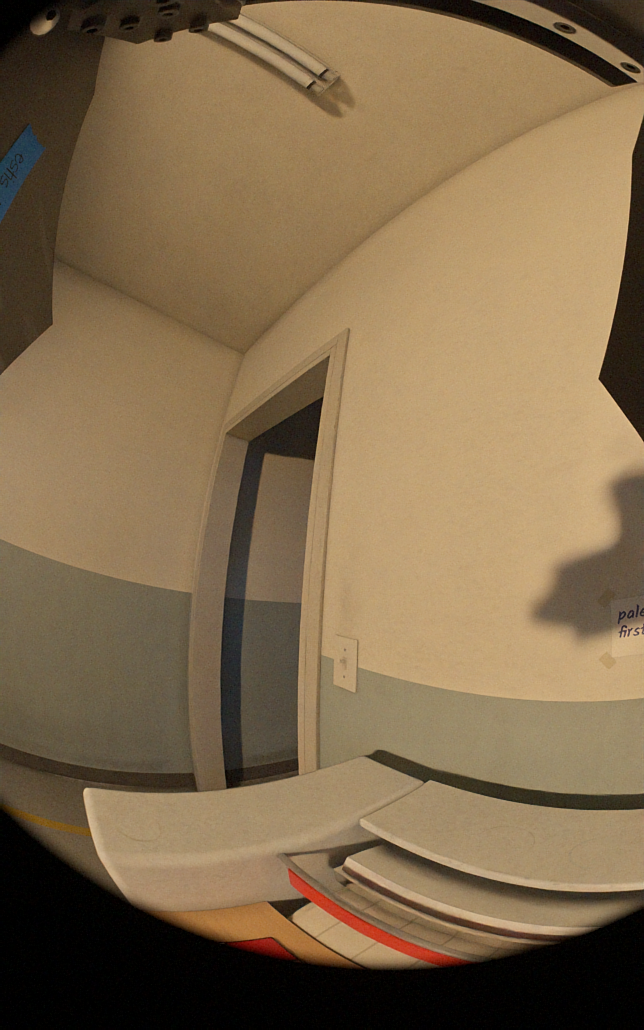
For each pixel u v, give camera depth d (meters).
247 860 0.081
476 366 0.594
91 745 0.518
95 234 0.994
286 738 1.267
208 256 1.268
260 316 1.661
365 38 0.492
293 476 2.002
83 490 1.044
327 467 0.792
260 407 1.327
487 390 0.557
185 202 0.989
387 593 0.542
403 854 0.131
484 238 0.712
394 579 0.545
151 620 1.089
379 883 0.081
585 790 0.179
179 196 0.957
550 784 0.214
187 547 1.368
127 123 0.580
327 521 0.727
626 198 0.446
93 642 0.825
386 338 0.840
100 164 0.689
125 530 1.154
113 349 1.303
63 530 0.913
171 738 0.846
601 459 0.379
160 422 1.445
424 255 0.872
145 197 0.914
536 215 0.612
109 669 0.820
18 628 0.554
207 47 0.419
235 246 1.238
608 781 0.169
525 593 0.384
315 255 1.320
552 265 0.540
